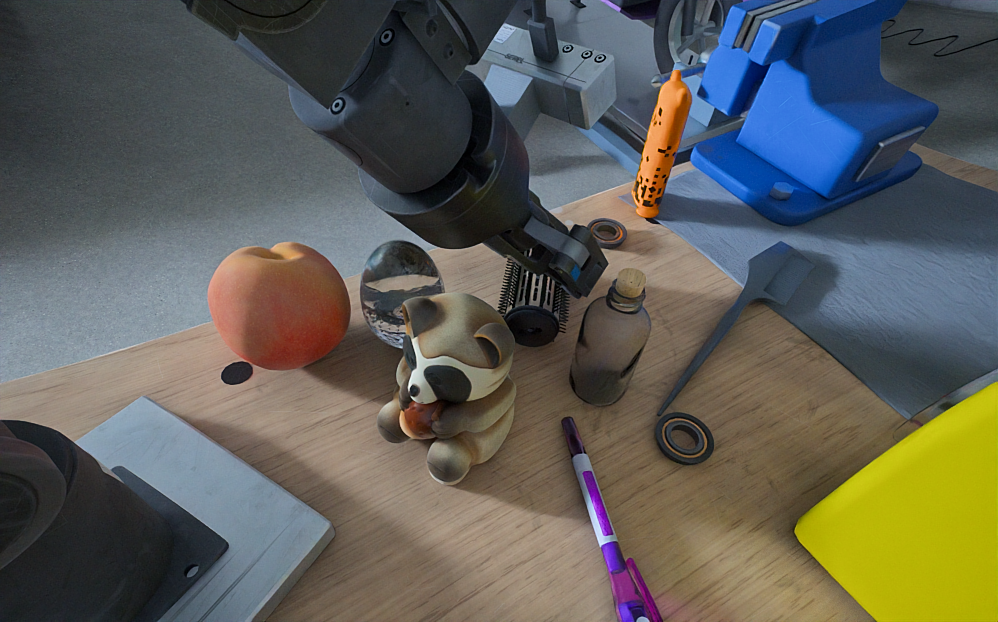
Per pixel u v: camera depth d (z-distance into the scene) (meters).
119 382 0.349
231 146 2.057
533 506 0.308
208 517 0.281
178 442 0.306
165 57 2.429
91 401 0.340
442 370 0.267
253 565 0.267
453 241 0.272
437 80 0.215
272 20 0.155
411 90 0.203
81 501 0.207
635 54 2.316
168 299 1.557
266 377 0.356
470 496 0.310
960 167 0.549
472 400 0.294
